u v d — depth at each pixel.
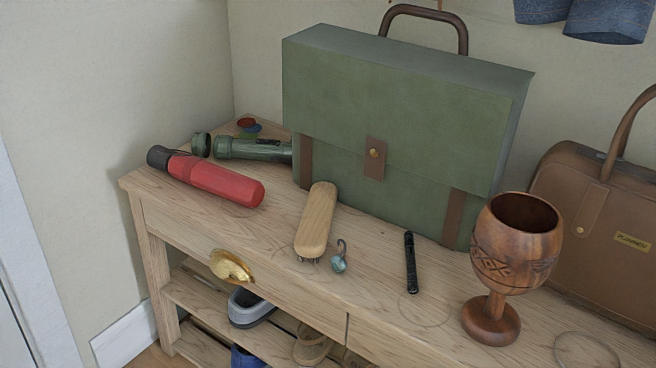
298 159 0.918
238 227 0.848
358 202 0.887
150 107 1.018
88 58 0.873
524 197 0.625
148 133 1.036
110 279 1.087
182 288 1.103
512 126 0.724
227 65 1.156
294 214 0.883
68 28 0.826
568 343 0.675
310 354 0.951
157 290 1.098
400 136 0.764
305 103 0.836
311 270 0.770
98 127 0.936
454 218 0.787
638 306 0.655
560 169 0.667
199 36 1.059
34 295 0.925
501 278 0.593
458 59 0.757
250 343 0.990
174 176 0.939
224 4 1.086
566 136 0.804
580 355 0.660
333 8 0.945
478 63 0.746
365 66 0.743
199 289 1.102
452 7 0.818
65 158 0.902
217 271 0.862
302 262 0.781
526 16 0.688
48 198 0.902
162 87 1.025
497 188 0.806
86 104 0.900
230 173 0.890
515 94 0.659
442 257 0.806
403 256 0.804
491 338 0.658
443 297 0.735
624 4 0.576
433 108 0.713
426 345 0.666
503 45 0.798
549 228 0.617
